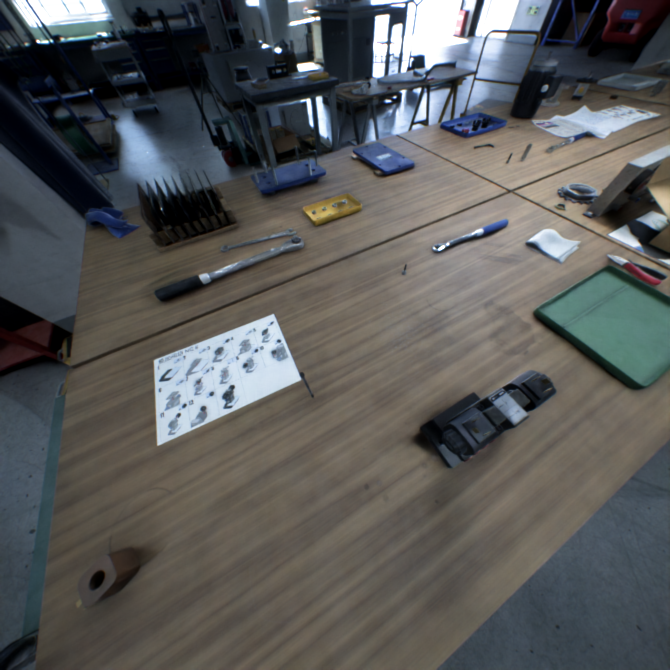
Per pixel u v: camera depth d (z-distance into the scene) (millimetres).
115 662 298
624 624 840
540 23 6568
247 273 691
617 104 1351
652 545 949
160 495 395
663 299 562
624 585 892
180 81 6143
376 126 2395
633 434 416
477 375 488
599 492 373
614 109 1307
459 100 4267
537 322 554
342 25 3922
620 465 392
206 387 498
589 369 486
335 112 2169
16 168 993
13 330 1560
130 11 5142
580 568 922
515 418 290
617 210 750
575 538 970
